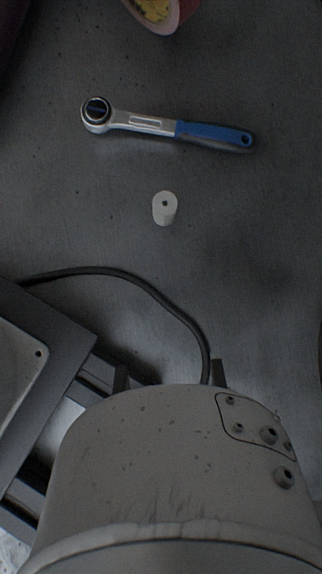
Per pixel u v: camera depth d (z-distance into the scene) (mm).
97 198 365
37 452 348
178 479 93
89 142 370
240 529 72
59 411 350
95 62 376
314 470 337
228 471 96
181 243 358
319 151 360
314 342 346
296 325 348
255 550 70
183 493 90
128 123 352
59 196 367
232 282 353
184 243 358
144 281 351
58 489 105
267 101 366
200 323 352
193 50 373
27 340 305
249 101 367
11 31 348
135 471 97
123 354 352
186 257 357
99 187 366
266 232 356
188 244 358
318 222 355
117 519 87
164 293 355
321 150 360
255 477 96
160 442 103
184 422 108
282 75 367
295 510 93
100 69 375
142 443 104
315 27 370
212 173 362
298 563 71
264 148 362
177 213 361
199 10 376
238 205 359
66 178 368
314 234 354
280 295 351
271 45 370
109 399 125
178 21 328
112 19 379
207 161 364
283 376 345
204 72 371
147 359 351
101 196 365
